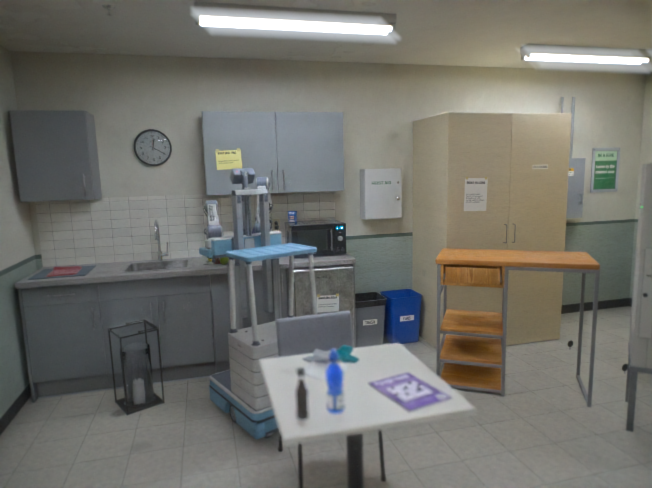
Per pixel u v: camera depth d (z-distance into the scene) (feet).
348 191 14.659
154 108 12.950
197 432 9.935
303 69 13.796
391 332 14.611
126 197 13.066
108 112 12.682
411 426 9.953
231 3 9.039
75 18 9.654
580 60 13.300
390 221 15.148
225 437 9.718
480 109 15.378
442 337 12.789
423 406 5.802
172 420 10.451
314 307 10.003
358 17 9.688
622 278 17.810
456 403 5.889
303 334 8.822
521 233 13.826
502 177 13.409
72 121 11.534
